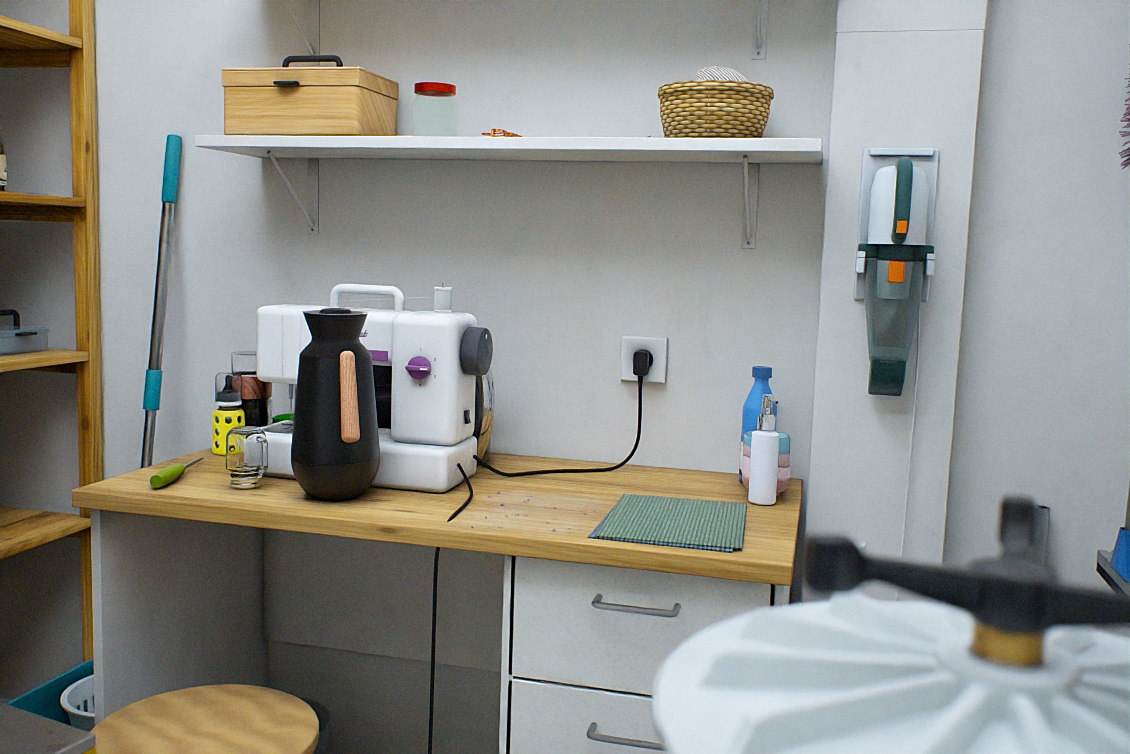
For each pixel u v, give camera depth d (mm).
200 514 1534
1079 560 1746
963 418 1769
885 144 1689
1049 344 1722
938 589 516
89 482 2183
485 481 1739
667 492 1703
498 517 1507
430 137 1728
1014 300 1729
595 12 1855
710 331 1863
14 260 2226
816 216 1795
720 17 1801
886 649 569
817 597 1794
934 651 539
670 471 1868
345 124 1780
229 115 1834
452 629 2016
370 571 2048
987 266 1734
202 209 2098
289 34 2010
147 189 2125
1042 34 1676
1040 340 1725
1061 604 499
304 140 1786
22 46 2088
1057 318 1715
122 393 2192
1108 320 1696
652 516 1524
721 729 509
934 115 1665
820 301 1741
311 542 2075
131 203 2138
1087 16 1657
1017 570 521
